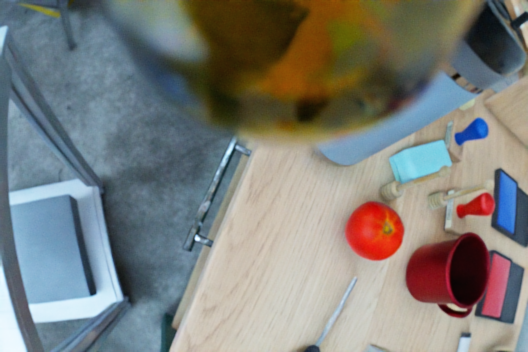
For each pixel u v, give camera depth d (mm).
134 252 1096
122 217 1120
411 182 332
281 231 330
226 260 305
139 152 1210
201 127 1317
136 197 1158
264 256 318
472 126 388
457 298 319
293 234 333
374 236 300
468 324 368
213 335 279
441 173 285
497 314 374
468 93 190
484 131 375
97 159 1149
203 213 392
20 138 1058
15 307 224
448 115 467
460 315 312
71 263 801
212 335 278
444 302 303
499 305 380
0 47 281
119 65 1285
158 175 1208
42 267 764
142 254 1104
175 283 1108
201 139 1302
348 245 348
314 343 303
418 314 348
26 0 900
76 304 846
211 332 279
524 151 535
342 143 314
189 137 1290
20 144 1052
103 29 1309
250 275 308
